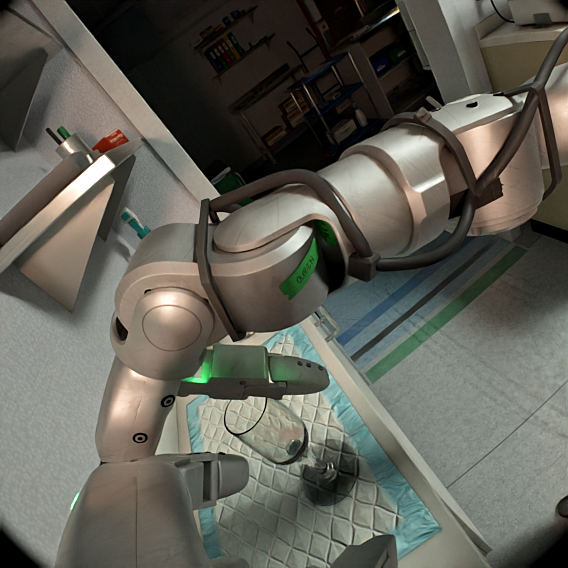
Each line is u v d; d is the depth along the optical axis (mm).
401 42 2973
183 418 545
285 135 4574
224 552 339
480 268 1513
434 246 1788
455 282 1543
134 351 155
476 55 1081
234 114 4457
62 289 499
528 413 997
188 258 144
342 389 415
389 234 153
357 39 2717
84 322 535
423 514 269
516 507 836
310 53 4632
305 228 143
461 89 1156
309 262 144
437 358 1332
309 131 4898
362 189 148
